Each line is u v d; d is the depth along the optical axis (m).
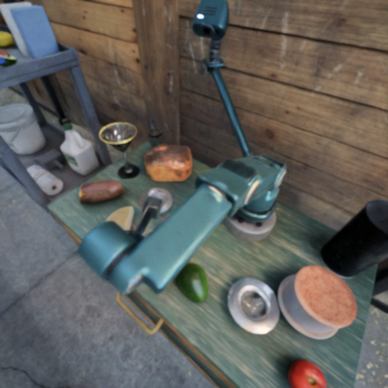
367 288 0.532
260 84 0.790
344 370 0.427
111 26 1.071
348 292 0.429
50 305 1.003
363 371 0.847
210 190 0.251
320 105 0.710
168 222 0.224
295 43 0.655
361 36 0.560
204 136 1.122
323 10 0.575
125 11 0.967
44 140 1.501
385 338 0.921
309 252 0.595
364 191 0.785
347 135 0.713
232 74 0.833
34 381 0.826
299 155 0.858
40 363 0.862
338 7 0.555
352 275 0.534
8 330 0.937
